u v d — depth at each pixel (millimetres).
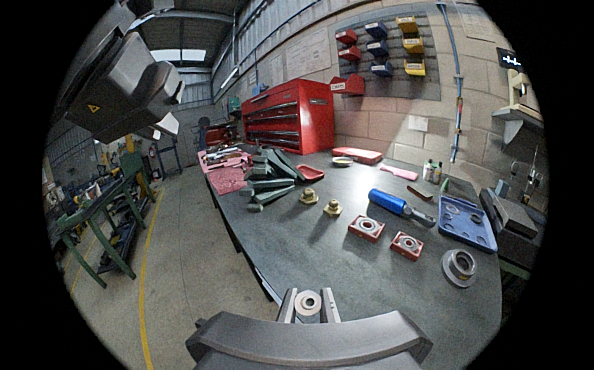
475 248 148
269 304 802
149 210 1895
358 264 226
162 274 865
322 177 586
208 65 3737
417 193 402
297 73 1218
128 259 852
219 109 4038
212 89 4203
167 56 2347
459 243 185
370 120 883
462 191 369
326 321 57
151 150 3376
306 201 422
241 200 469
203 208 2012
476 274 99
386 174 591
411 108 634
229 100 2405
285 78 1375
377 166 691
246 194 393
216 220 1745
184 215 1824
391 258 221
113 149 2362
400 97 659
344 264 232
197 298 756
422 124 594
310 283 204
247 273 1056
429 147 622
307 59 1061
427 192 385
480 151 357
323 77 1035
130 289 550
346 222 340
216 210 1963
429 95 510
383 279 185
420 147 670
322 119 967
